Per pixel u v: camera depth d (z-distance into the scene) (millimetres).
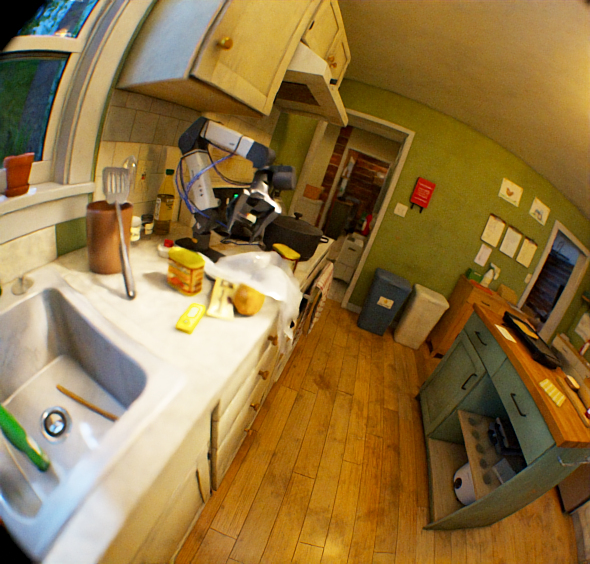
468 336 1398
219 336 461
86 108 300
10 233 228
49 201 329
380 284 2289
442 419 1250
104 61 249
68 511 76
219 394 369
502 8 286
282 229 944
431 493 1000
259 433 1165
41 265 360
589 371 1462
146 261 593
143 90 413
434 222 2271
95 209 441
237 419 669
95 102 315
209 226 697
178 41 291
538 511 751
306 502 879
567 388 688
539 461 476
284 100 1164
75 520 74
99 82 284
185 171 858
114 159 500
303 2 428
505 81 831
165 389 306
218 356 415
